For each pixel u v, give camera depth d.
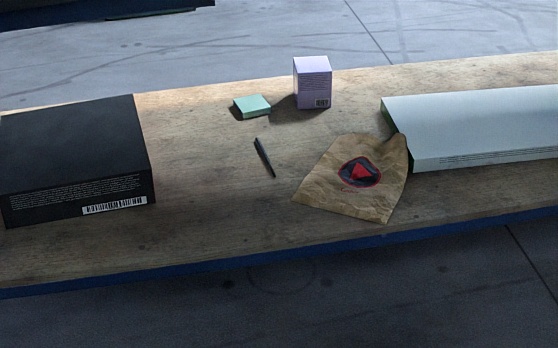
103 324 1.511
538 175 1.573
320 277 1.622
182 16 2.743
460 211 1.478
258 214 1.480
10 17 1.118
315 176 1.562
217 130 1.729
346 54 2.473
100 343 1.469
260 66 2.409
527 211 1.508
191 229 1.445
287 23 2.676
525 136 1.634
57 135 1.565
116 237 1.427
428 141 1.620
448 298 1.561
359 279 1.614
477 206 1.490
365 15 2.731
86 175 1.446
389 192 1.530
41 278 1.342
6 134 1.573
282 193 1.534
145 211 1.491
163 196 1.530
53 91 2.305
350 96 1.848
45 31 2.676
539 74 1.945
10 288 1.341
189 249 1.398
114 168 1.464
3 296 1.348
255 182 1.565
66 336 1.482
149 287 1.600
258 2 2.837
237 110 1.795
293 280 1.615
